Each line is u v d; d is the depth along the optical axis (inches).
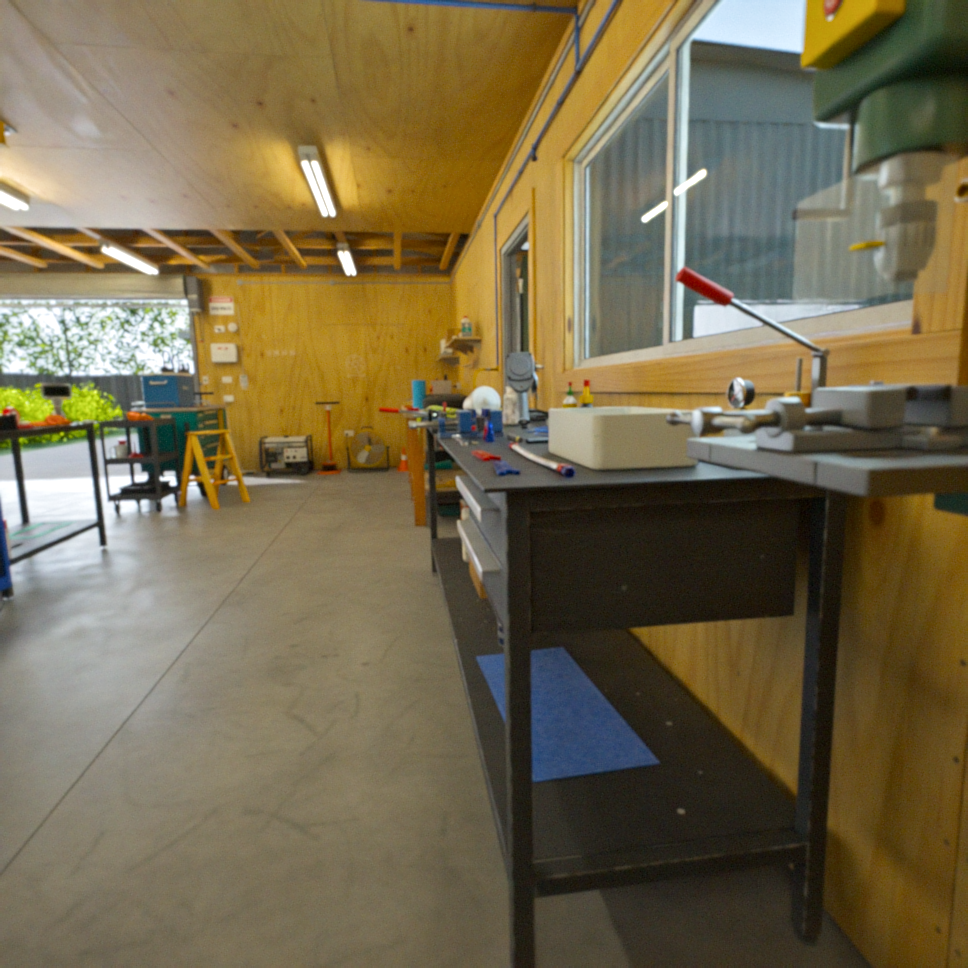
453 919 48.83
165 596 128.91
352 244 263.67
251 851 56.57
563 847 44.57
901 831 40.69
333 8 96.88
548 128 120.32
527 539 38.49
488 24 101.95
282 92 123.34
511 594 38.85
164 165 161.03
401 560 151.99
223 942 47.34
